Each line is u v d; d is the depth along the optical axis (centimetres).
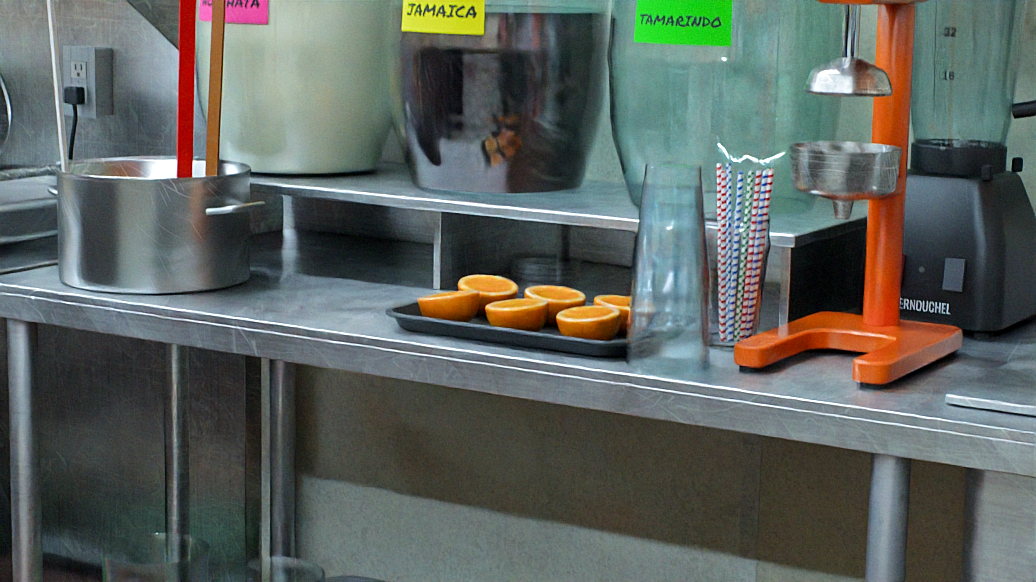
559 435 301.6
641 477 295.3
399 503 318.8
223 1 276.6
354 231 314.4
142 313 254.3
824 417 207.5
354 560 325.1
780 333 227.2
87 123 342.0
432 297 242.8
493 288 248.9
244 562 336.9
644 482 295.1
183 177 259.2
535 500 305.4
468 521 312.4
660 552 295.3
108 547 352.8
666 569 295.1
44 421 356.7
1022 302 247.8
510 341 232.2
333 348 239.3
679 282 277.8
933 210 243.9
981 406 204.7
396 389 316.2
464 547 313.4
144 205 258.1
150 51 332.6
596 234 292.0
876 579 209.6
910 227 244.8
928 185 245.0
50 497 358.5
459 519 313.2
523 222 284.9
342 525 325.4
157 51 331.8
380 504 320.8
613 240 290.6
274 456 322.2
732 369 222.2
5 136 320.8
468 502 311.9
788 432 209.8
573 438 300.4
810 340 229.9
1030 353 228.0
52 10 266.6
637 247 288.8
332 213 316.2
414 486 316.9
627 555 298.3
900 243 231.5
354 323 244.1
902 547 209.2
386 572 322.0
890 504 207.9
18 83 349.0
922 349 221.1
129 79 335.8
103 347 347.0
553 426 302.0
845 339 230.0
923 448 202.3
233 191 264.8
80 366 350.4
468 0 261.4
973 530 208.7
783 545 284.7
